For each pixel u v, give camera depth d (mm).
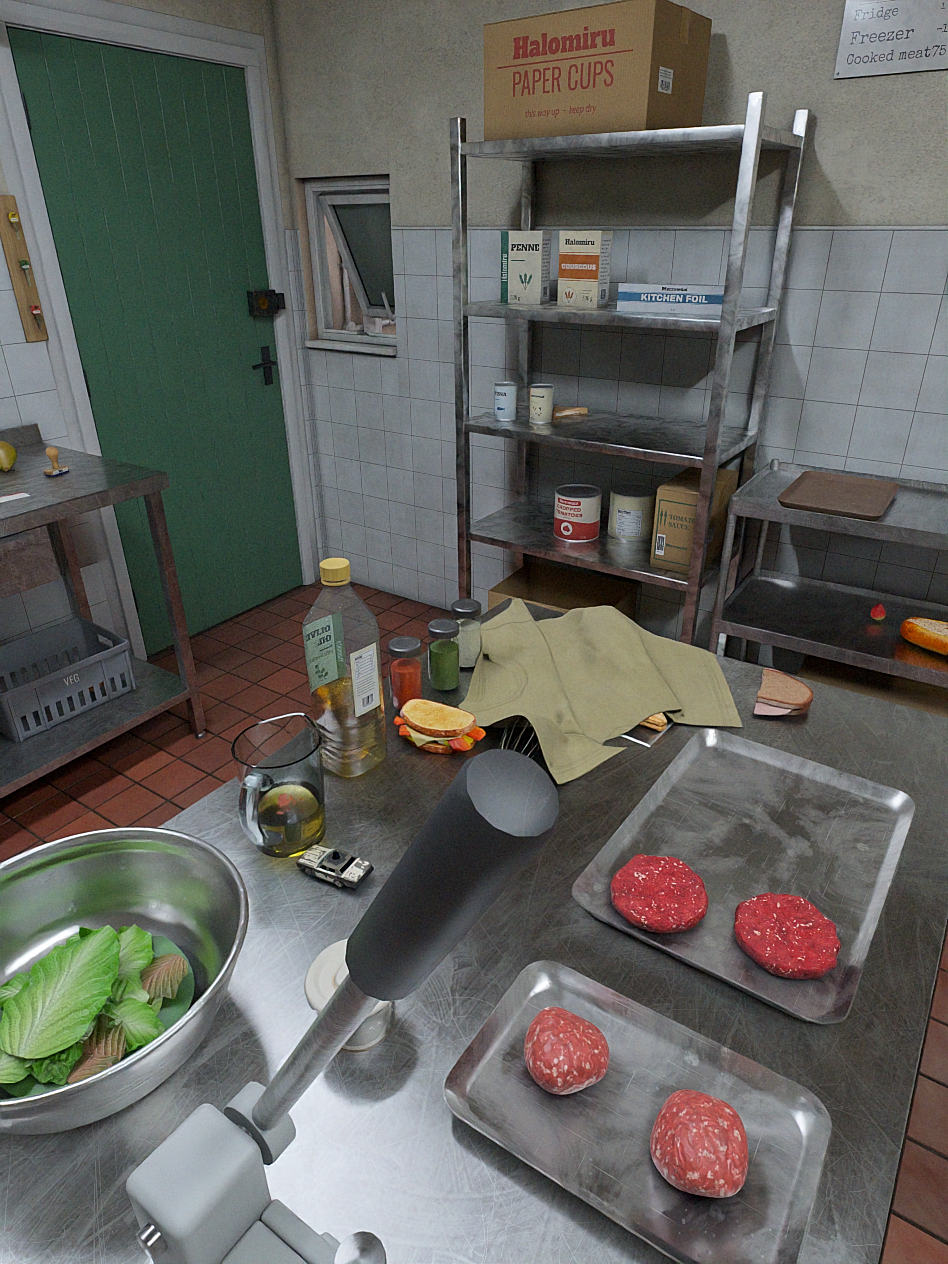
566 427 2499
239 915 664
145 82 2574
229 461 3230
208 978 712
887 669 2053
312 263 3272
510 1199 574
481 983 736
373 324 3645
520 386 2836
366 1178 587
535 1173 589
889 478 2276
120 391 2770
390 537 3546
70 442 2667
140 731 2693
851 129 2061
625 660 1190
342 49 2780
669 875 830
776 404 2417
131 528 2940
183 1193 352
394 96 2738
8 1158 600
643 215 2430
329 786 994
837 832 911
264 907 819
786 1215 560
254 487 3372
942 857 878
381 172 2879
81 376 2630
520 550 2634
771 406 2427
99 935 691
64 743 2287
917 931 787
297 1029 695
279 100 2994
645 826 921
